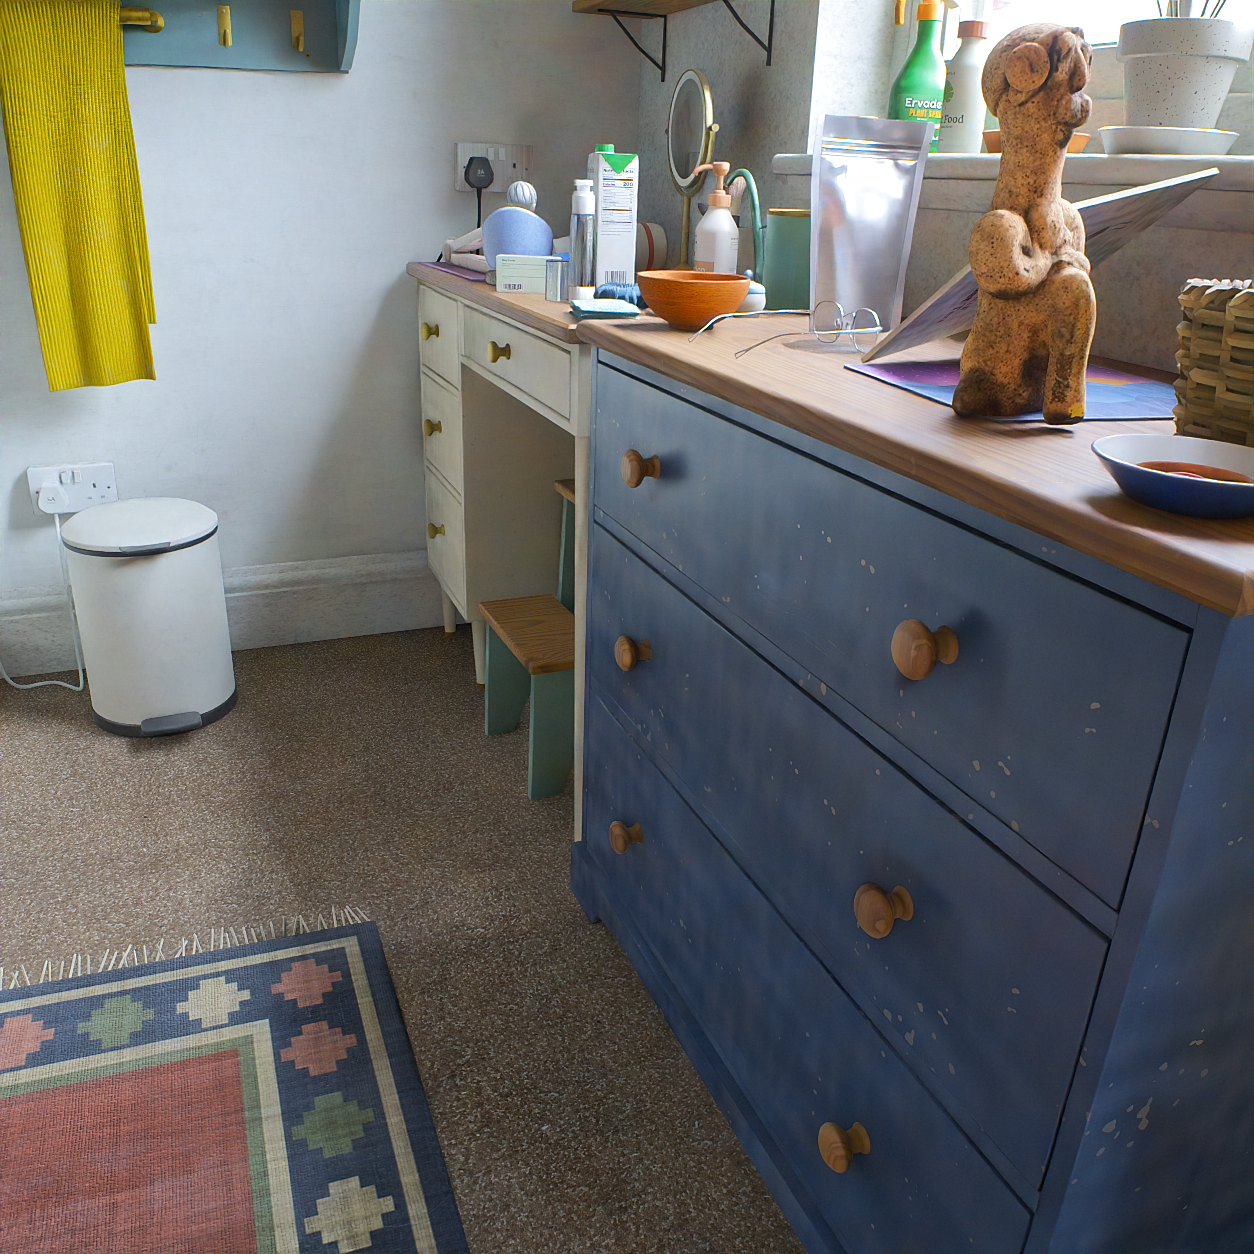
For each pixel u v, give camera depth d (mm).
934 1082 745
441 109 1949
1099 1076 592
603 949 1364
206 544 1788
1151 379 952
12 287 1797
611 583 1222
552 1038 1218
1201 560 481
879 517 728
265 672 2074
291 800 1659
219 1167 1033
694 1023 1137
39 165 1657
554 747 1664
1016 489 586
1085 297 686
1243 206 916
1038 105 660
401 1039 1201
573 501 1708
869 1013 815
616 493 1175
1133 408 799
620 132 2086
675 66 1916
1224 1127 675
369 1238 969
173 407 1967
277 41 1797
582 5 1872
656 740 1151
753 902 978
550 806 1670
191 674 1816
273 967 1302
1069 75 654
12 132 1626
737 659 951
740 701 955
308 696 1987
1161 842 534
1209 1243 738
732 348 1022
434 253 2041
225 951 1323
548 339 1339
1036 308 704
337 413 2085
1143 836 545
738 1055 1048
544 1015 1252
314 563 2169
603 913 1354
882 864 774
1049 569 587
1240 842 555
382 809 1645
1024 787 625
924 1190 769
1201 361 638
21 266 1790
